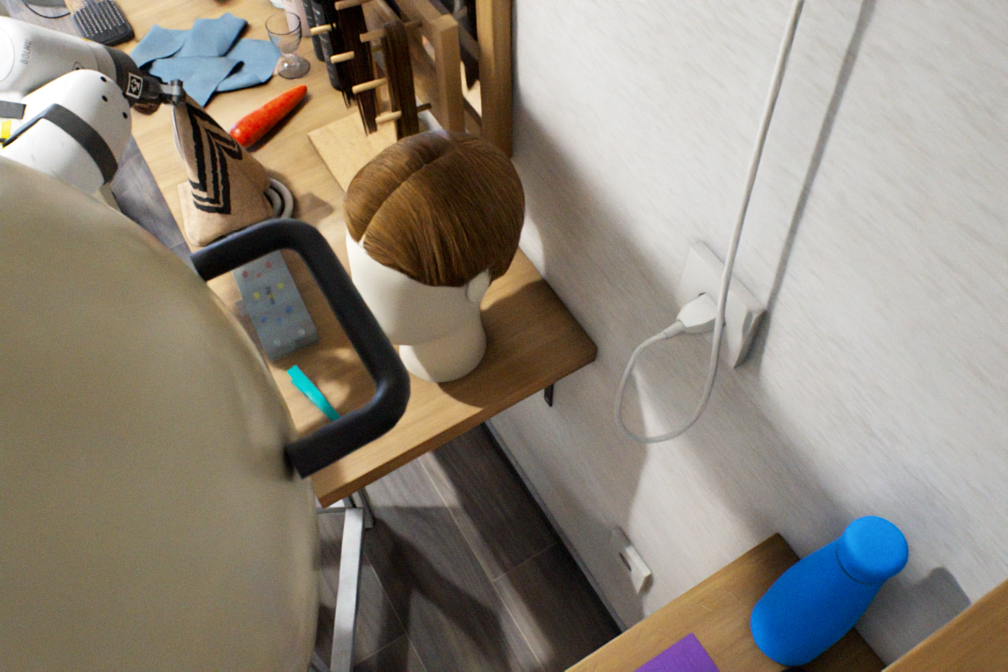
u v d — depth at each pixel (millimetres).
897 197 536
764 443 832
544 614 1731
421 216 823
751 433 846
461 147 855
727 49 615
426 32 945
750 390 809
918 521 669
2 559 237
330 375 1095
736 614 846
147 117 1355
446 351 1045
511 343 1115
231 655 297
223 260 416
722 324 734
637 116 766
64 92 772
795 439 777
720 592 858
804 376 718
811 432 748
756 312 722
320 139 1296
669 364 941
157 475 281
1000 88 440
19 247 289
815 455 759
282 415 380
